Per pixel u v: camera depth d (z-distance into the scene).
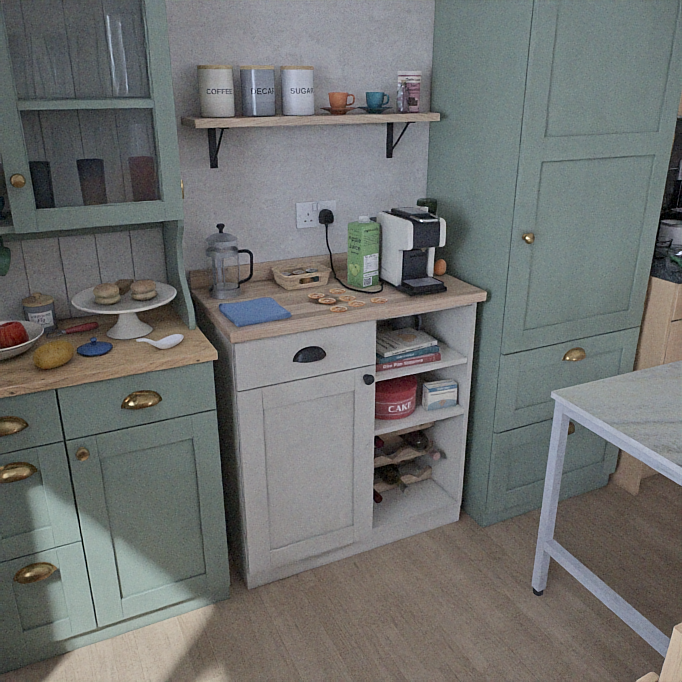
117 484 1.762
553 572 2.194
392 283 2.114
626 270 2.268
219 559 1.981
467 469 2.435
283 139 2.109
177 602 1.997
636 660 1.863
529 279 2.085
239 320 1.806
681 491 2.624
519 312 2.102
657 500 2.568
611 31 1.908
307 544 2.128
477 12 1.983
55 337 1.830
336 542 2.180
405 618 2.007
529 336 2.157
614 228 2.176
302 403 1.949
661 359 2.384
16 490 1.647
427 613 2.026
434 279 2.108
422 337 2.210
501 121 1.965
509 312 2.083
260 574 2.116
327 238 2.268
